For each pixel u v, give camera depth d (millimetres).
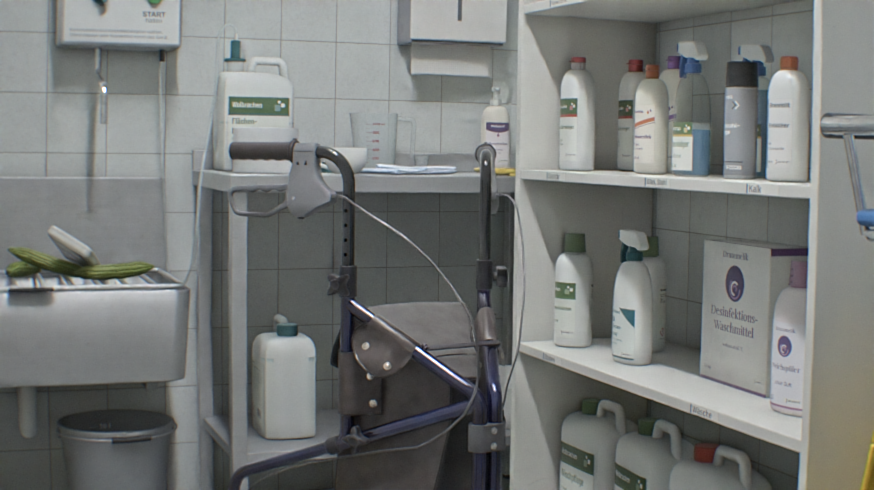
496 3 3491
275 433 3082
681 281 2906
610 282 2984
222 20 3332
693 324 2859
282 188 2274
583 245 2839
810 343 1906
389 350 2204
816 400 1911
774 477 2572
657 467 2559
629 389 2428
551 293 2927
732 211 2714
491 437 2154
